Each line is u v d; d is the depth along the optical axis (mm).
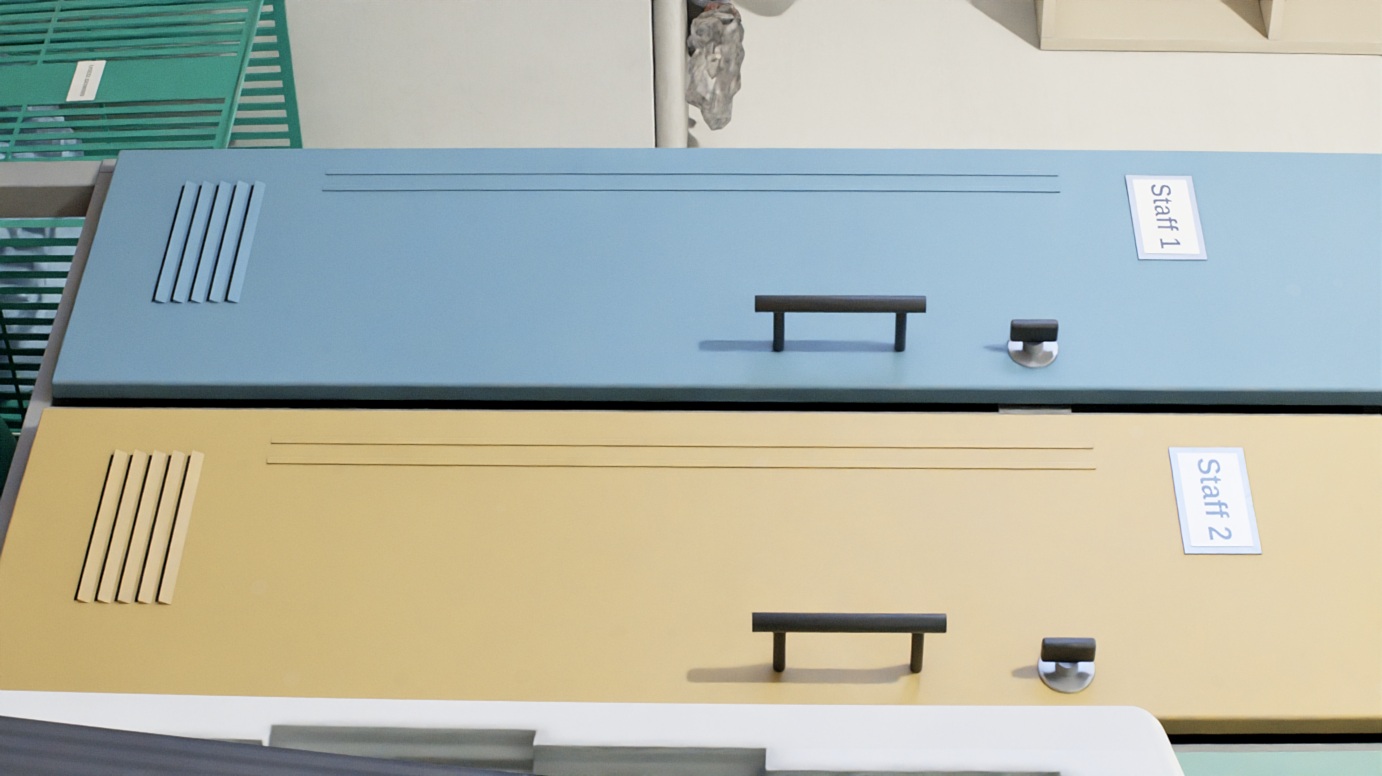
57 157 2329
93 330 1971
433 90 2704
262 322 1971
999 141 2931
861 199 2057
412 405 2137
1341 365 1899
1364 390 1881
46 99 2394
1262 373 1895
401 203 2071
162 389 1929
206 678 1710
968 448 1847
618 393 1912
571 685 1697
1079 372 1902
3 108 2450
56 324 2006
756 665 1705
